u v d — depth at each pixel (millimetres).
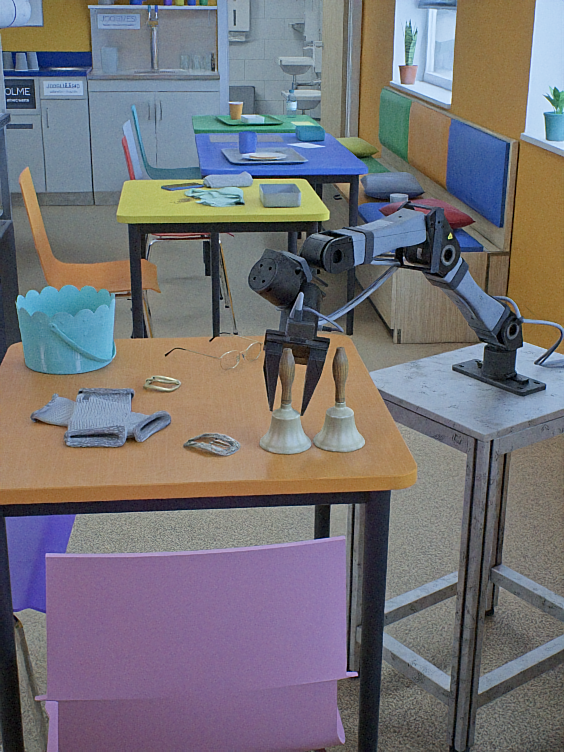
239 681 1297
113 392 1833
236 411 1809
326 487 1567
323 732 1381
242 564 1205
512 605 2603
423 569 2763
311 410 1816
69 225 6836
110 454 1635
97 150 7320
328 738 1391
